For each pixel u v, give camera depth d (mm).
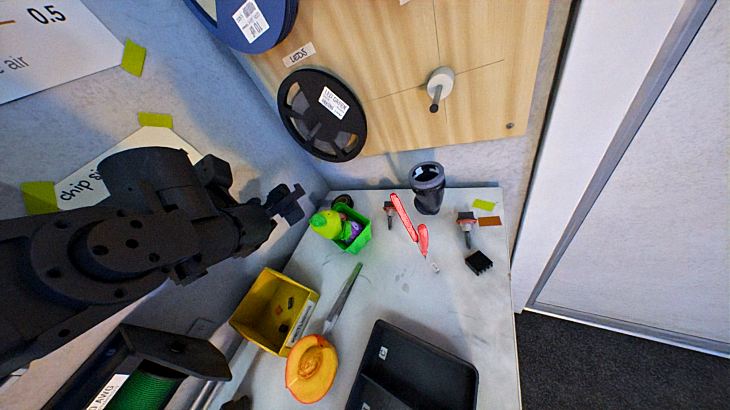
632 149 283
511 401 197
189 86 315
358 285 346
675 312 514
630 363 610
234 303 376
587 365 640
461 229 336
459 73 257
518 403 195
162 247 127
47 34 211
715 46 196
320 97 315
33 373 207
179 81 305
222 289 358
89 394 234
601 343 657
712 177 275
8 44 193
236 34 269
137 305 269
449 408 209
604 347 650
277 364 314
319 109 334
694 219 325
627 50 192
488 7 205
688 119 241
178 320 306
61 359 220
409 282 314
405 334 249
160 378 216
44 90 211
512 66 234
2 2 191
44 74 210
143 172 160
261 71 362
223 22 263
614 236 405
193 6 261
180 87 306
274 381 300
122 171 156
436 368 233
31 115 205
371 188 536
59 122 218
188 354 254
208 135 338
